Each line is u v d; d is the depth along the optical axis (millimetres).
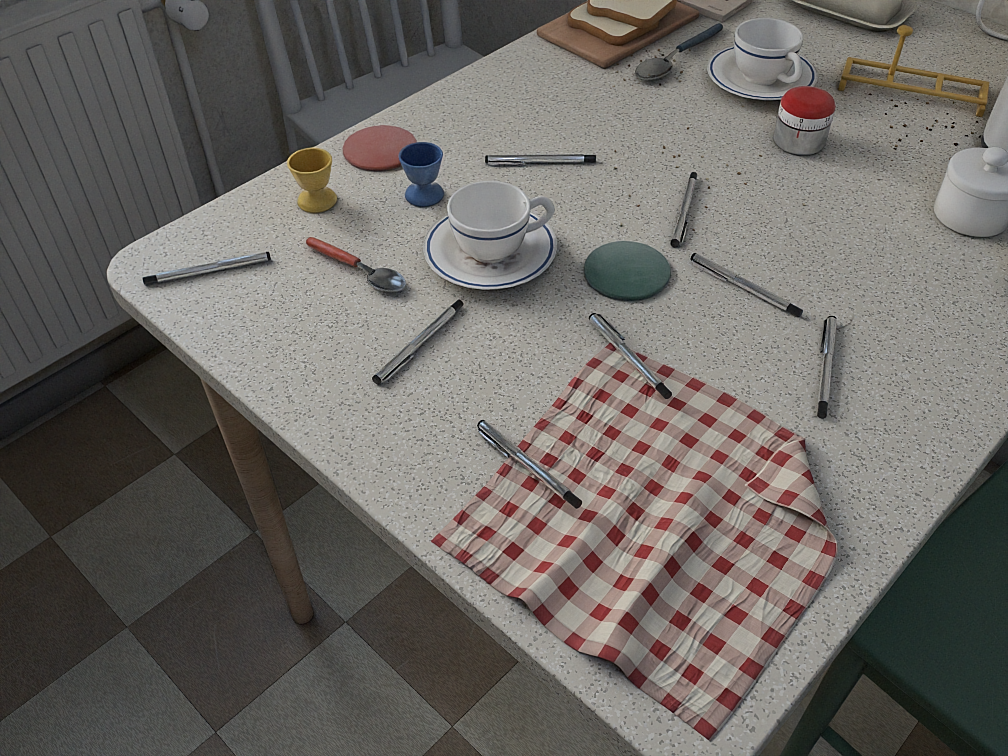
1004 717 974
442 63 1856
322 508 1705
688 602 735
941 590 1072
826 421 856
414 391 885
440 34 2131
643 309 957
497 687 1477
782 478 801
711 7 1359
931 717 1025
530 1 1970
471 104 1214
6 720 1448
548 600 731
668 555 748
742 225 1045
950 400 872
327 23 1889
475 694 1469
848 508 793
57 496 1727
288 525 1681
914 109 1197
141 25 1509
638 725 671
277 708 1457
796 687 689
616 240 1030
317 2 1846
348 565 1625
